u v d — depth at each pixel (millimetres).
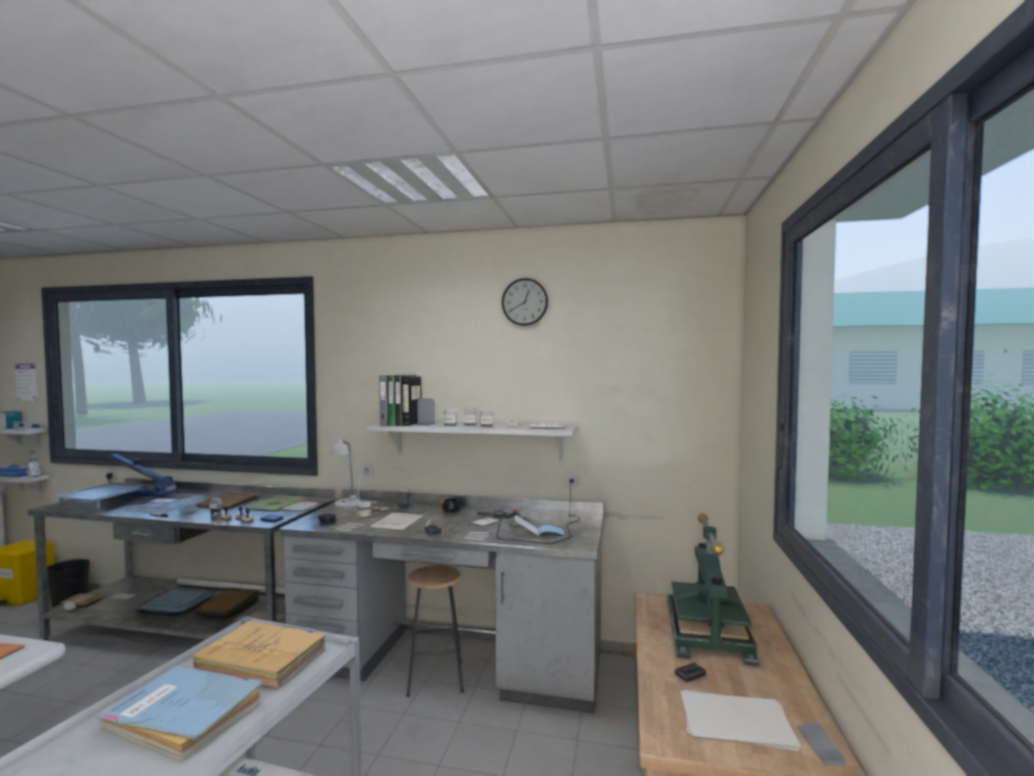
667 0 1257
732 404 3140
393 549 2917
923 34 1224
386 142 2063
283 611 3527
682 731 1620
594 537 2877
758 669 1947
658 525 3273
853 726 1558
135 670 3198
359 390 3662
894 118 1355
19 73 1568
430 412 3427
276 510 3416
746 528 2977
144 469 3867
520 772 2395
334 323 3675
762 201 2698
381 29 1366
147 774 1273
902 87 1316
